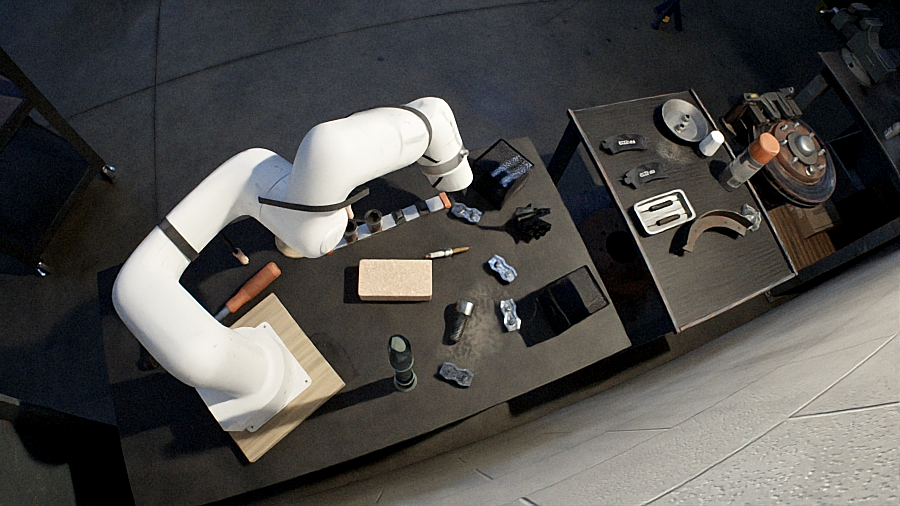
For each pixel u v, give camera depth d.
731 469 0.281
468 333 0.766
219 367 0.452
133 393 0.664
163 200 1.837
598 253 1.531
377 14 2.349
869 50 1.257
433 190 0.855
